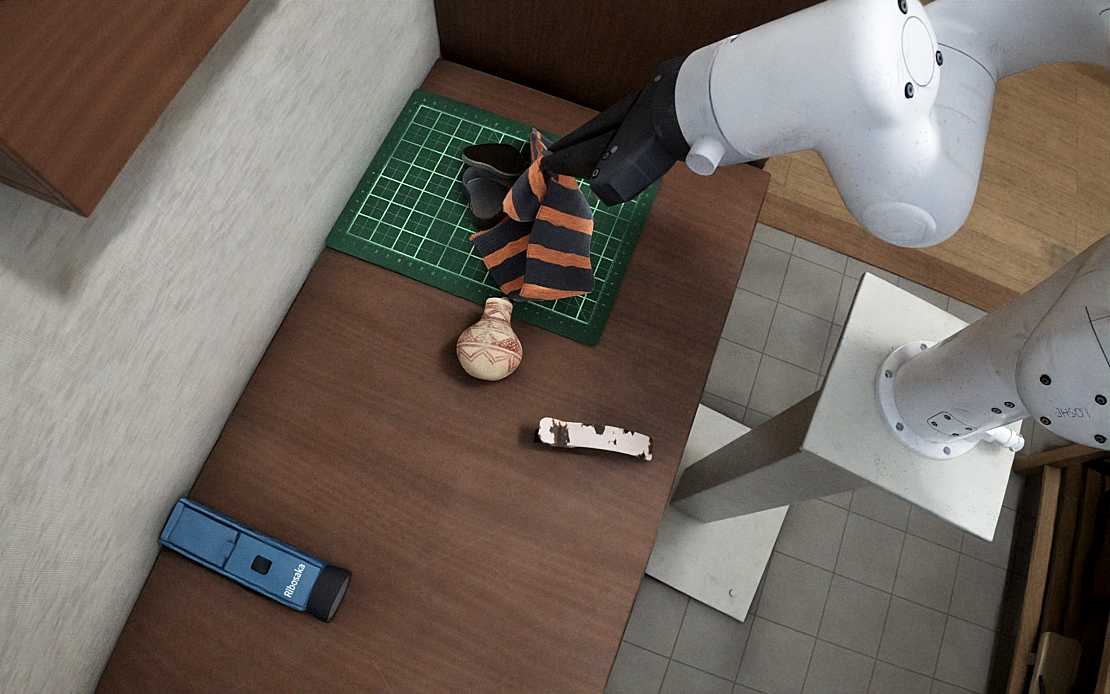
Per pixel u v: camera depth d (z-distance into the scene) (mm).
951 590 1487
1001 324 471
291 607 506
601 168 433
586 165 469
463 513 561
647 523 567
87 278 360
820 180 1850
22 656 396
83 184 250
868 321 655
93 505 433
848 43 280
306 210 584
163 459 503
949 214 328
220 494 554
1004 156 1931
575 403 599
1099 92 2072
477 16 660
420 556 548
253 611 525
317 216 608
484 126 692
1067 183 1916
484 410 592
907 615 1464
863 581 1486
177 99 377
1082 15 262
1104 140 1995
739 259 658
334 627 525
